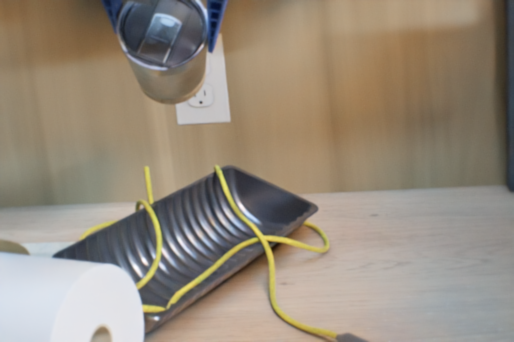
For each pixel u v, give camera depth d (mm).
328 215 1010
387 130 1055
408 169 1067
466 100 1029
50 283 592
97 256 805
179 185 1115
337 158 1075
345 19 1019
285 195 954
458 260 847
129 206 1113
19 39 1082
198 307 801
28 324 575
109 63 1076
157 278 848
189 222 922
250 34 1040
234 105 1071
